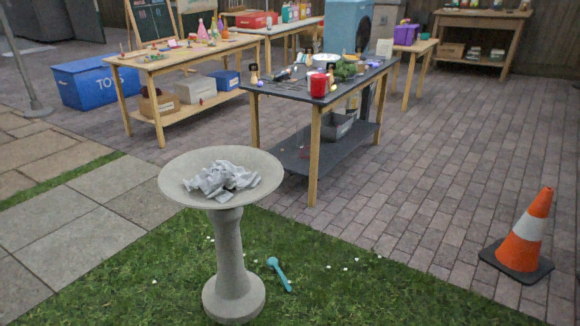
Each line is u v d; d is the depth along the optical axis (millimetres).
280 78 2268
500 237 2047
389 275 1827
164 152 3092
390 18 4966
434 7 4936
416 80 4644
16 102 4361
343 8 2446
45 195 2557
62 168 2903
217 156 1519
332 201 2399
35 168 2915
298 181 2625
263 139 3251
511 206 2296
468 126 3370
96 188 2617
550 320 1583
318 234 2115
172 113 3309
